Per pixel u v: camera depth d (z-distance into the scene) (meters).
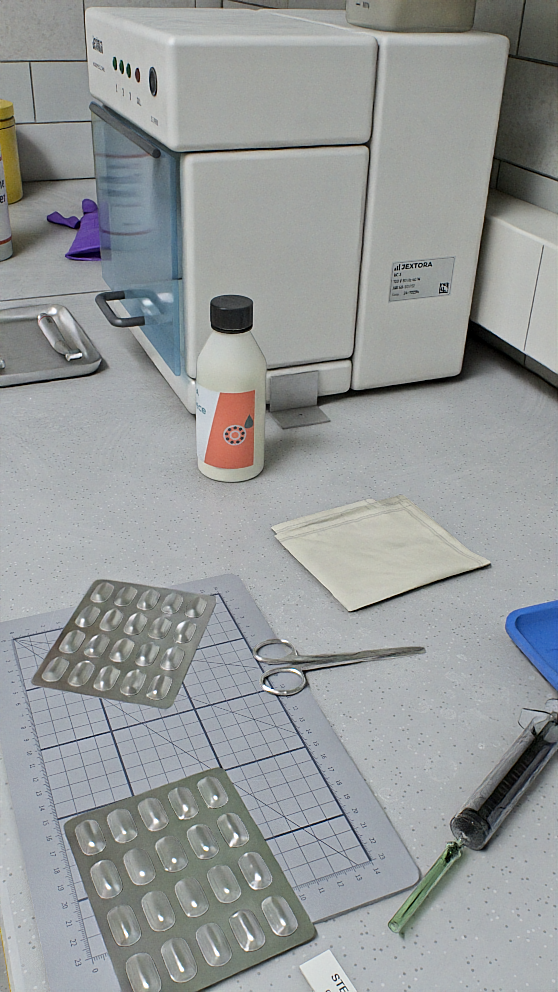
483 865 0.457
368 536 0.699
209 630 0.600
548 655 0.589
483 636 0.609
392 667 0.580
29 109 1.601
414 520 0.725
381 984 0.403
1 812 0.475
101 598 0.621
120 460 0.796
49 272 1.226
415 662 0.585
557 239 0.826
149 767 0.500
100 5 1.563
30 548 0.678
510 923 0.431
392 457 0.817
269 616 0.620
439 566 0.659
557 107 0.883
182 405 0.893
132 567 0.662
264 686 0.551
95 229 1.359
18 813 0.471
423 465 0.807
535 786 0.502
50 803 0.477
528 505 0.755
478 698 0.559
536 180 0.930
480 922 0.431
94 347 0.969
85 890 0.434
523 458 0.824
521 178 0.951
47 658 0.571
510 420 0.889
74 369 0.930
